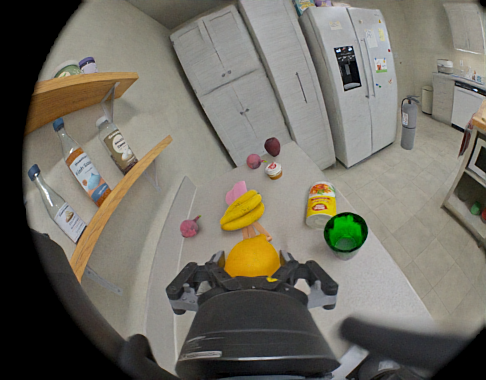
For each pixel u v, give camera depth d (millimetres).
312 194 367
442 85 1213
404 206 1059
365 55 996
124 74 254
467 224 496
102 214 138
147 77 551
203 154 1080
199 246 426
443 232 673
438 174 1068
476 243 375
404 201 1095
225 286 80
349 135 1405
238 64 1113
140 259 254
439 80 1222
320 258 292
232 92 1228
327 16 760
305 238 348
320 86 1350
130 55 378
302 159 624
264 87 1281
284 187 527
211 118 1293
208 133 1373
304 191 479
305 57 1075
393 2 1074
